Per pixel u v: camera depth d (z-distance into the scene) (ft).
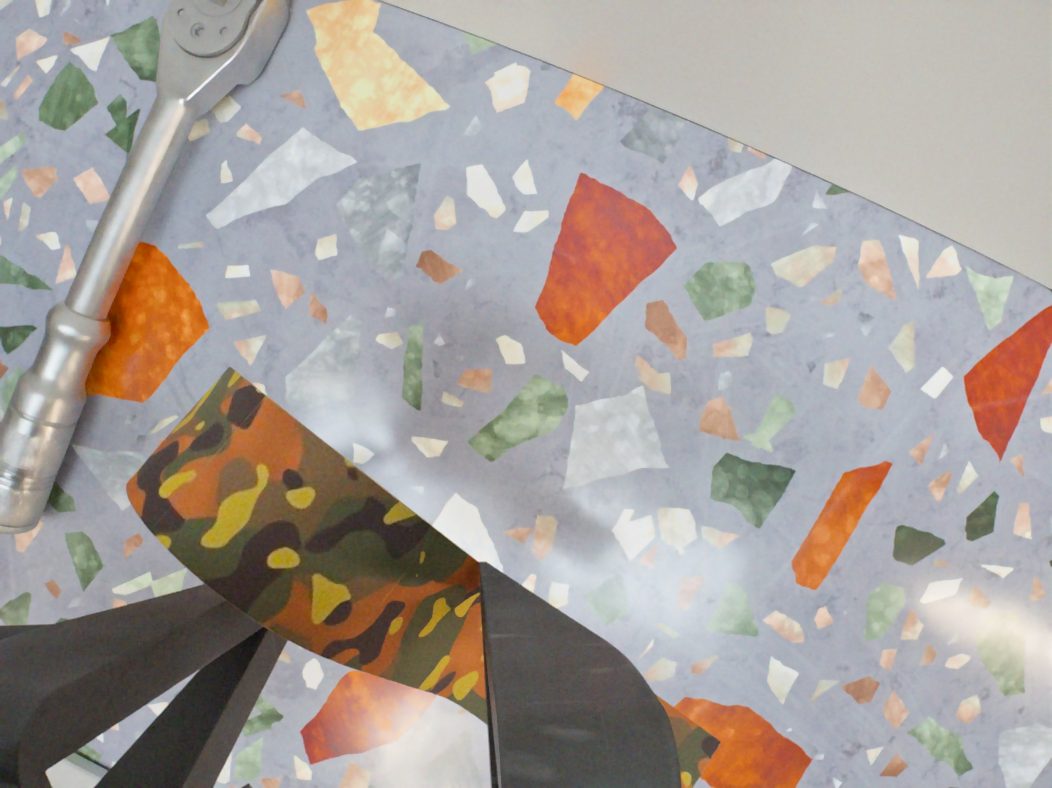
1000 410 0.775
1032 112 0.470
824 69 0.549
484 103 0.781
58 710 0.223
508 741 0.209
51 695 0.220
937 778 0.808
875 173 0.693
